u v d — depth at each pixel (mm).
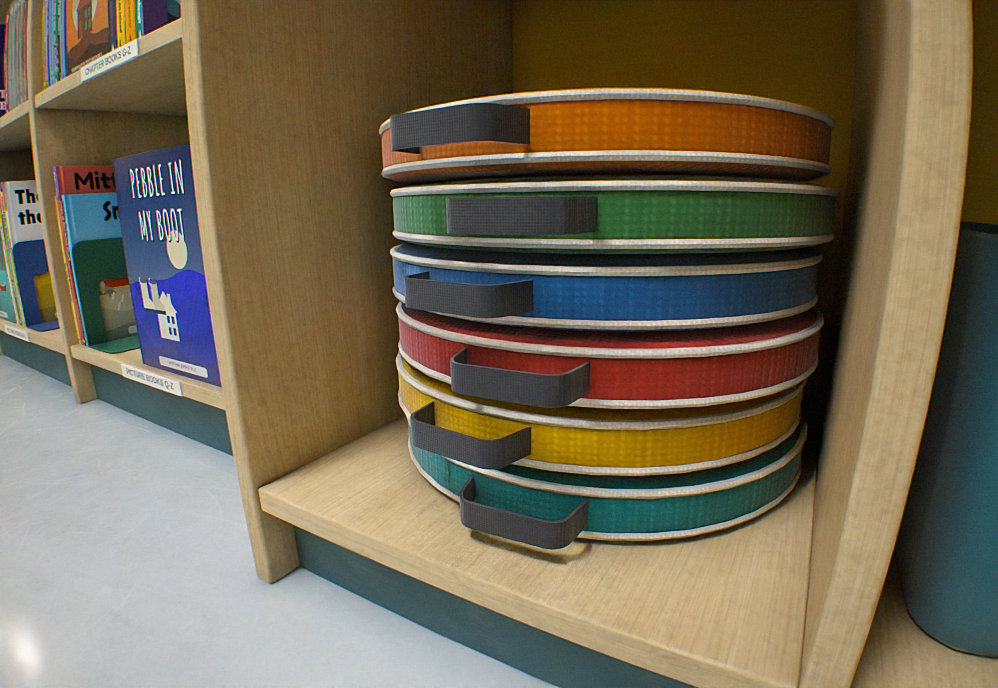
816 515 336
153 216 598
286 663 347
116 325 821
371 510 375
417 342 374
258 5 348
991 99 419
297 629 379
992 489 207
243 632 373
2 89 843
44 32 671
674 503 326
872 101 277
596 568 313
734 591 289
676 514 328
